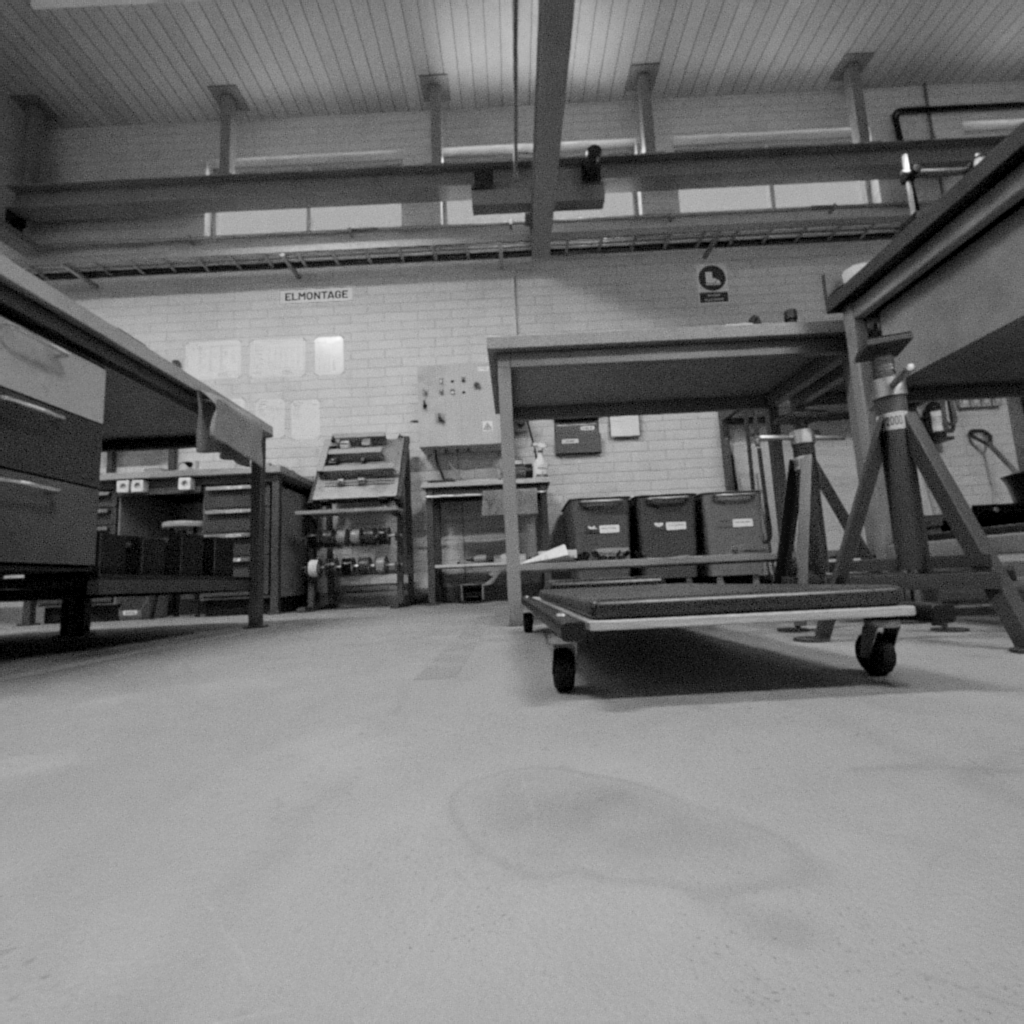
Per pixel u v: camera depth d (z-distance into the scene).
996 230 1.093
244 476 3.313
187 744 0.475
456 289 4.172
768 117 4.340
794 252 4.182
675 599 0.557
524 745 0.428
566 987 0.173
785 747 0.394
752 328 1.632
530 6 3.624
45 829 0.311
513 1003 0.167
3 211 4.045
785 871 0.233
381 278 4.191
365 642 1.293
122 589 1.368
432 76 4.080
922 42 4.000
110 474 3.267
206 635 1.753
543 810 0.306
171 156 4.353
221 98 4.147
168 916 0.221
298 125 4.378
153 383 1.483
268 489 3.315
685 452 3.980
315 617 2.590
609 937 0.195
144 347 1.420
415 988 0.175
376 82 4.118
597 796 0.322
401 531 3.482
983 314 1.131
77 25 3.612
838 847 0.251
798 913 0.204
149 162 4.348
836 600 0.560
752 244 4.081
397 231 4.243
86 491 1.256
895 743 0.392
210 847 0.279
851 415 1.652
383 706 0.591
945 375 1.362
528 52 3.939
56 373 1.188
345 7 3.577
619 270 4.178
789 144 4.410
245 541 3.274
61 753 0.465
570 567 1.572
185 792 0.359
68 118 4.305
